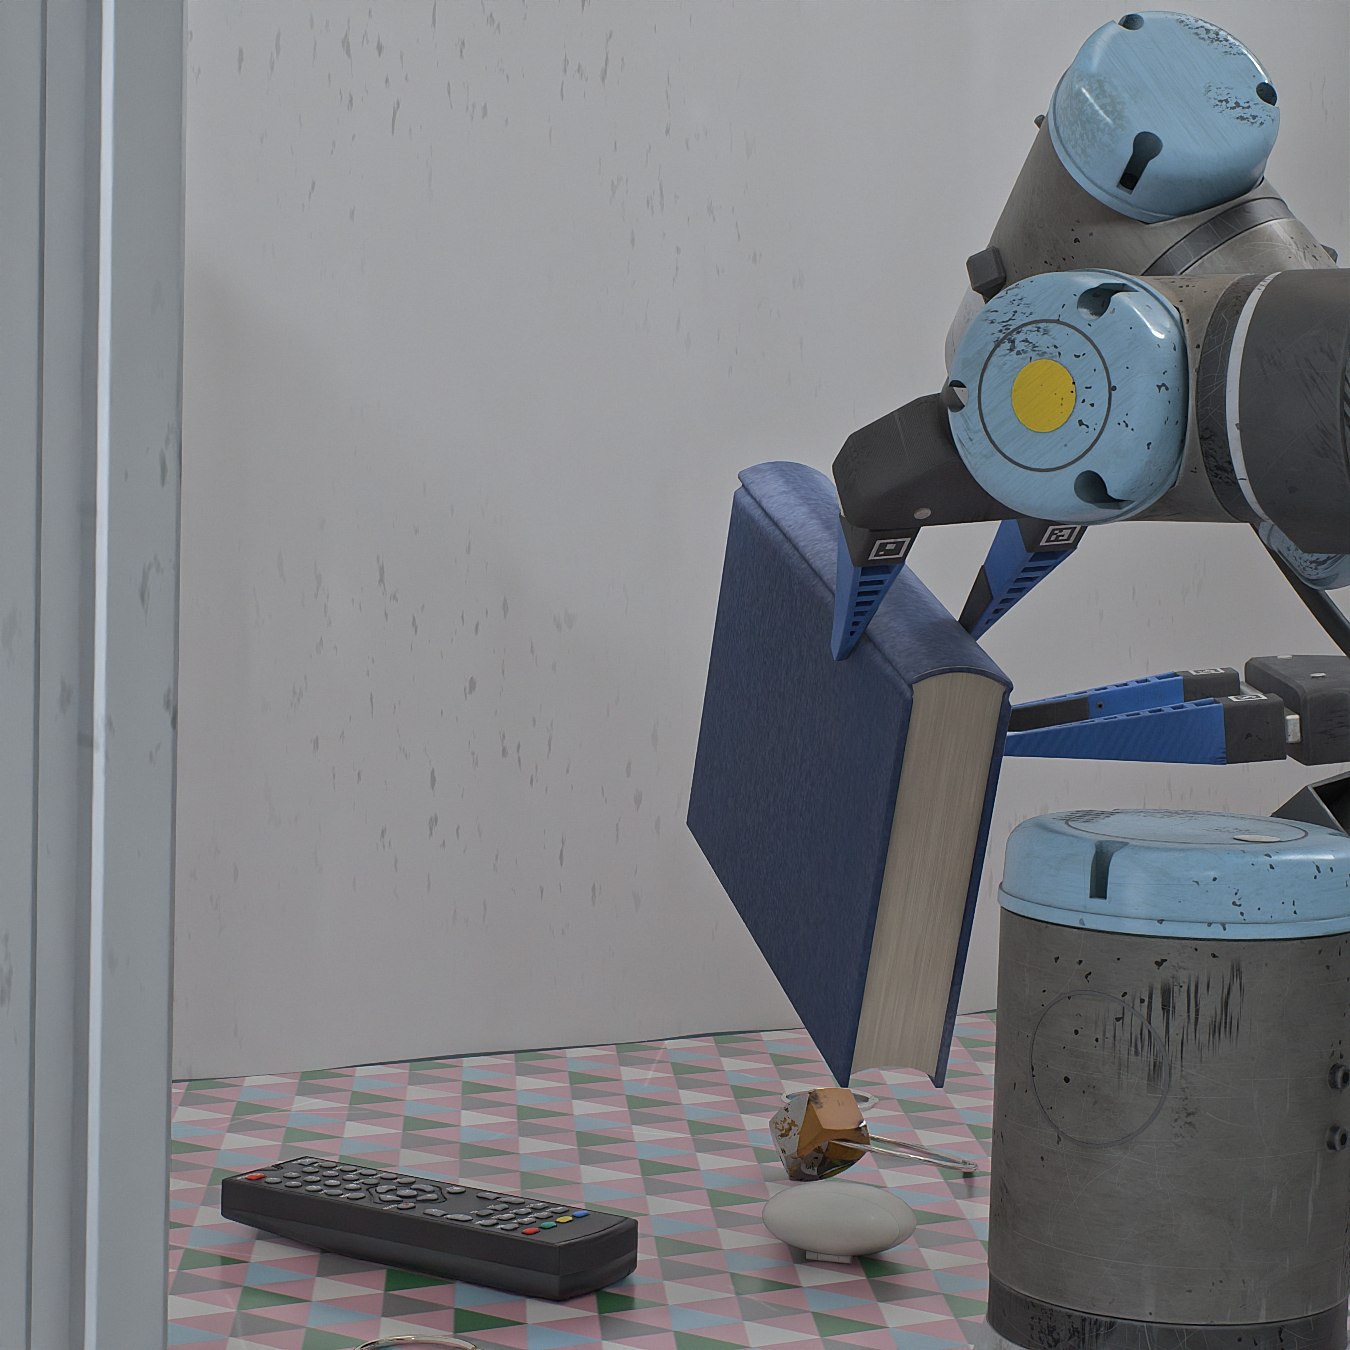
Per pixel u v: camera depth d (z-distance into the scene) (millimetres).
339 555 1487
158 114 541
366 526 1494
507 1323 1098
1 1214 544
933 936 1141
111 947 550
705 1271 1172
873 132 1617
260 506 1464
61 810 553
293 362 1466
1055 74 1672
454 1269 1145
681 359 1572
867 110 1614
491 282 1519
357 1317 1101
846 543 1087
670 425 1571
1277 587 1775
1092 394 781
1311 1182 765
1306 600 930
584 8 1528
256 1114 1406
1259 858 754
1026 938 777
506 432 1530
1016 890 782
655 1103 1451
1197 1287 758
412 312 1498
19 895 541
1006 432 796
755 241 1590
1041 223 929
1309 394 764
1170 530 1730
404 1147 1352
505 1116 1416
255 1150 1339
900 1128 1415
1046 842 774
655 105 1551
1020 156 1664
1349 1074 768
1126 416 776
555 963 1567
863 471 1044
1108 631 1717
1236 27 1724
